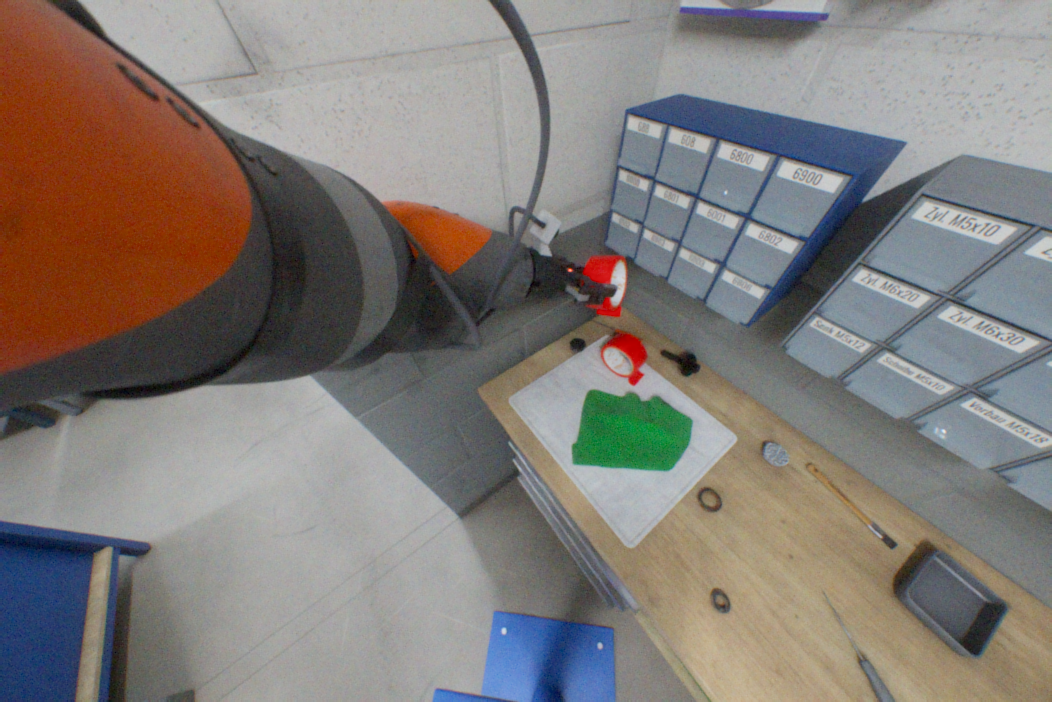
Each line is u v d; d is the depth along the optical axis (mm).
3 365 60
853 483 611
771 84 451
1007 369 316
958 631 472
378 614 1200
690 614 495
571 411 724
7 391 65
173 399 1846
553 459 657
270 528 1398
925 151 373
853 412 579
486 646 1134
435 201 460
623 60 504
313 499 1471
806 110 435
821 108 423
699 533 565
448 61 370
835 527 565
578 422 706
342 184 182
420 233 316
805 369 610
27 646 932
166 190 77
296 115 320
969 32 316
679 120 454
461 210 494
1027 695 432
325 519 1415
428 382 698
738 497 601
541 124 215
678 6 491
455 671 1096
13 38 56
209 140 98
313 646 1147
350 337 182
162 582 1283
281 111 312
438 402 765
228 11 261
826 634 476
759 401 730
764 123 436
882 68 368
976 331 318
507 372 802
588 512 592
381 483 1508
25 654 921
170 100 91
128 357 80
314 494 1485
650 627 1029
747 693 440
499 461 1250
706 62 498
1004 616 465
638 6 466
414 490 1484
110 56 78
